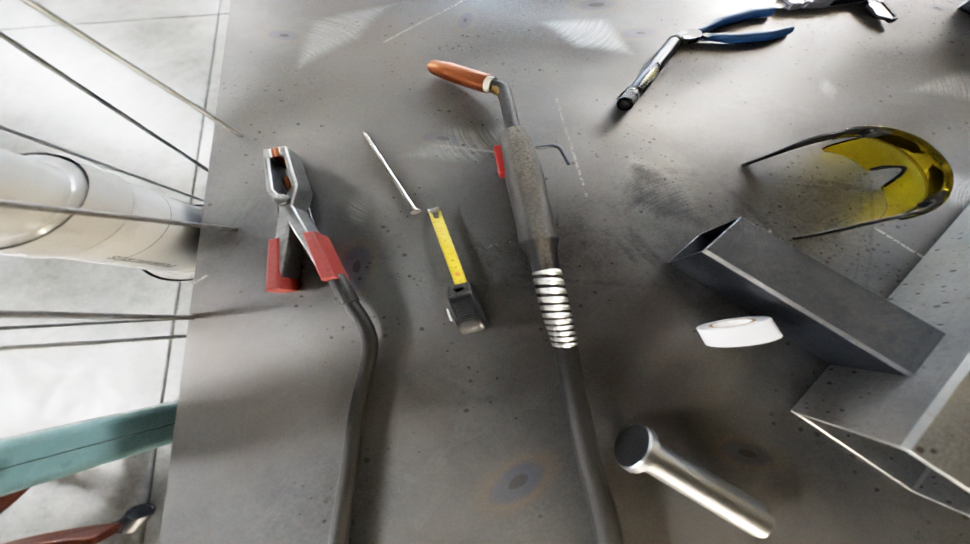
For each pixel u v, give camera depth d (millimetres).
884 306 230
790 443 254
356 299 274
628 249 306
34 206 183
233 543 231
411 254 303
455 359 272
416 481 244
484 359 273
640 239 309
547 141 346
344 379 267
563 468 247
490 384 266
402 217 315
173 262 341
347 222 313
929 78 378
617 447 243
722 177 332
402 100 362
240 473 245
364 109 358
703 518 237
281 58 382
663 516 238
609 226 314
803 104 364
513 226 313
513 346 276
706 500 215
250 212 316
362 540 232
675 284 295
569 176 332
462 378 268
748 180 331
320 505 238
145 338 318
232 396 262
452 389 265
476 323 235
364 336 262
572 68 380
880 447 249
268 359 271
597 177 331
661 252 305
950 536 235
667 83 373
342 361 271
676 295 292
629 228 313
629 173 333
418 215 316
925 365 216
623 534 234
